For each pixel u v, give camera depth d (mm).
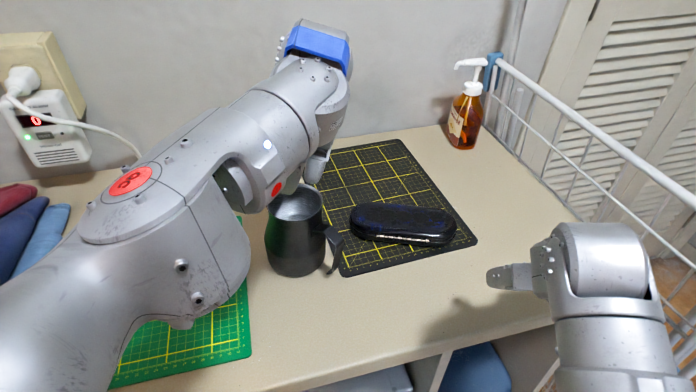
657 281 1551
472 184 714
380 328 498
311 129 255
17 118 563
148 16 603
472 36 769
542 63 855
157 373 448
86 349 154
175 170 189
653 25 877
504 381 869
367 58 739
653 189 1312
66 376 141
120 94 664
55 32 585
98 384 154
